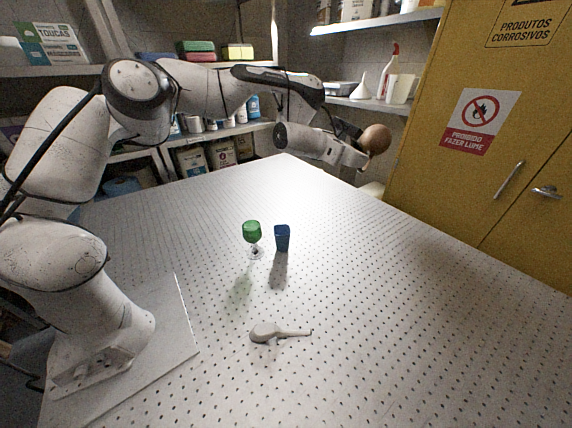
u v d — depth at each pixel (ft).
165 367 1.593
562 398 1.437
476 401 1.431
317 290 2.137
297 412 1.399
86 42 3.899
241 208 3.348
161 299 2.051
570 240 2.084
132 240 2.780
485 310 1.952
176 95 1.428
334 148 1.896
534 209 2.207
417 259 2.447
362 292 2.111
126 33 4.139
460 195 2.704
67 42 3.128
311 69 5.746
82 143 1.149
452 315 1.910
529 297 2.041
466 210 2.712
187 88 1.454
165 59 1.413
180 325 1.845
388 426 1.339
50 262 0.920
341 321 1.881
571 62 1.718
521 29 1.854
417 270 2.320
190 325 1.857
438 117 2.585
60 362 1.405
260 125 5.038
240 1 4.733
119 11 3.952
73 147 1.118
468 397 1.448
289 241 2.491
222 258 2.503
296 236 2.797
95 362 1.492
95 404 1.425
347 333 1.798
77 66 2.922
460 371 1.569
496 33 1.975
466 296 2.060
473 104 2.285
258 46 5.665
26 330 4.365
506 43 1.949
